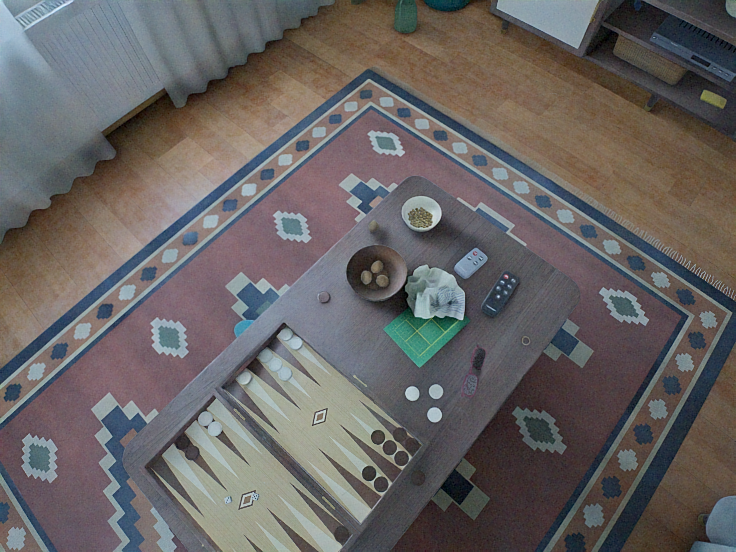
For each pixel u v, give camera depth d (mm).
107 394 1457
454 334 1074
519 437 1367
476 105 1992
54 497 1316
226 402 987
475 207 1744
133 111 2012
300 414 996
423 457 956
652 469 1310
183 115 2017
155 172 1873
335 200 1776
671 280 1585
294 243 1694
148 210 1787
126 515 1293
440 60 2131
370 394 987
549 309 1098
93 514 1294
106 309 1594
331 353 1064
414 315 1093
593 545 1227
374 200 1771
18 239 1746
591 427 1372
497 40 2190
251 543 884
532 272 1144
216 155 1903
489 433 1375
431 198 1253
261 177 1837
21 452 1376
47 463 1361
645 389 1417
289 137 1930
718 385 1417
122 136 1973
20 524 1281
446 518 1273
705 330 1498
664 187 1773
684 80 1857
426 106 1990
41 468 1354
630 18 1787
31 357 1519
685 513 1255
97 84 1677
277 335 1080
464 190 1781
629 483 1295
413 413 998
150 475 921
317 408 1001
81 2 1448
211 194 1807
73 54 1537
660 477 1299
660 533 1235
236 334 1502
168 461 957
